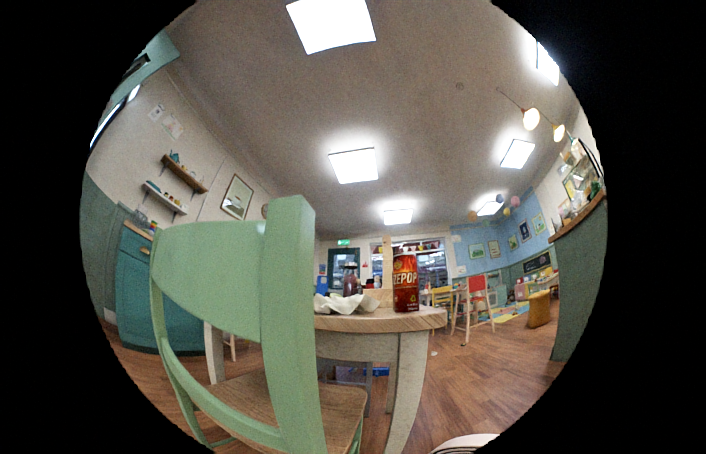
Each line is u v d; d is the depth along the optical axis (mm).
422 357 206
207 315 79
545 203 1521
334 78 1223
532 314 733
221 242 104
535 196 1846
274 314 78
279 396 58
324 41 749
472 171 2216
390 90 1308
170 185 951
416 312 260
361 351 252
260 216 2420
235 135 1758
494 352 715
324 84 1285
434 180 2578
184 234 116
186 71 631
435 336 1907
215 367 261
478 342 1121
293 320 75
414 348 219
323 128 1816
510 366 365
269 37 703
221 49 629
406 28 626
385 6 432
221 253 100
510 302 2166
